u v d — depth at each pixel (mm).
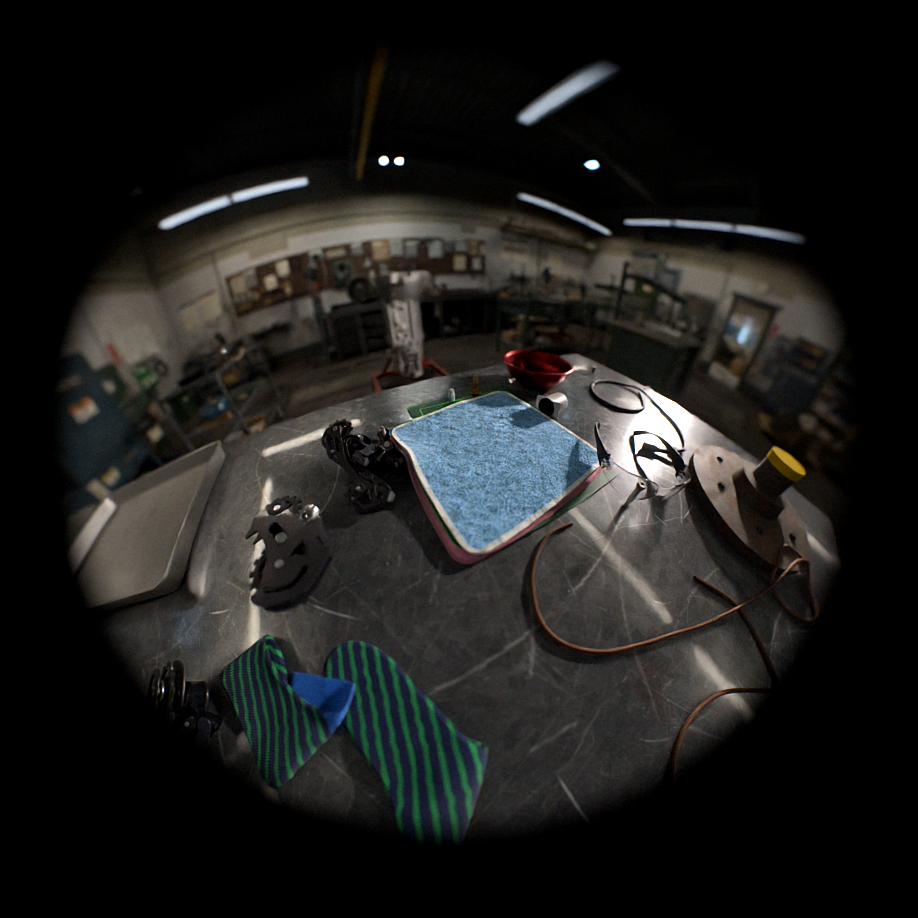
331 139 1407
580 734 63
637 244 3655
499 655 121
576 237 4345
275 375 3393
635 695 74
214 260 1898
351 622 139
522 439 306
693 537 165
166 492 221
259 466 288
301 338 3666
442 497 234
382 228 3069
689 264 2769
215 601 121
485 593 163
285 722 60
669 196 2038
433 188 2848
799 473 91
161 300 1622
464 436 315
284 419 2042
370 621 142
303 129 1004
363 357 3469
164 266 1367
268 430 371
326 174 1957
